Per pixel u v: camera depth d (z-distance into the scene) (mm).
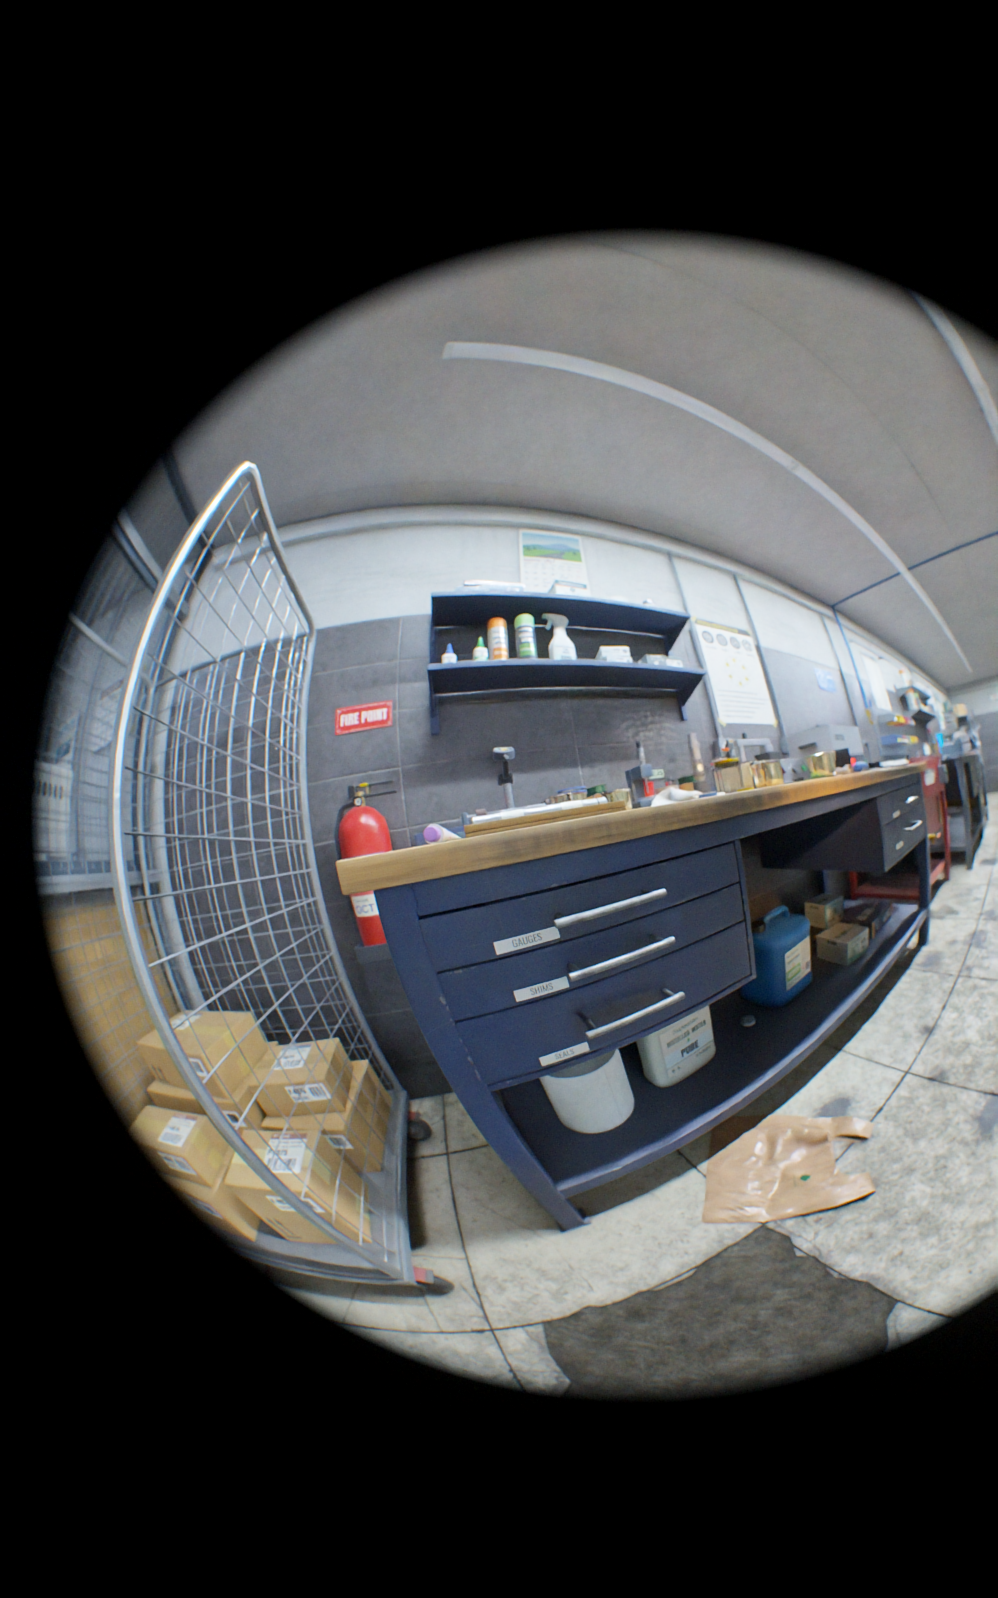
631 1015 422
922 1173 250
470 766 995
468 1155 535
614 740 1248
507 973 387
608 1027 401
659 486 1120
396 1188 264
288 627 654
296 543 593
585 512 1245
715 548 1660
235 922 530
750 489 1136
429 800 925
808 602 2119
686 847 534
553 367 353
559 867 435
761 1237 258
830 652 2228
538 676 1012
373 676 838
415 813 900
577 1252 260
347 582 761
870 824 942
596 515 1282
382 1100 504
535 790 1093
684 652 1458
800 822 1192
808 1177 374
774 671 1782
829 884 1868
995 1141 198
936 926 1306
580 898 443
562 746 1150
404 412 361
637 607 1123
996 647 2826
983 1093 352
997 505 642
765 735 1668
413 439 509
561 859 437
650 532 1466
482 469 807
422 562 909
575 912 437
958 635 2695
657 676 1206
